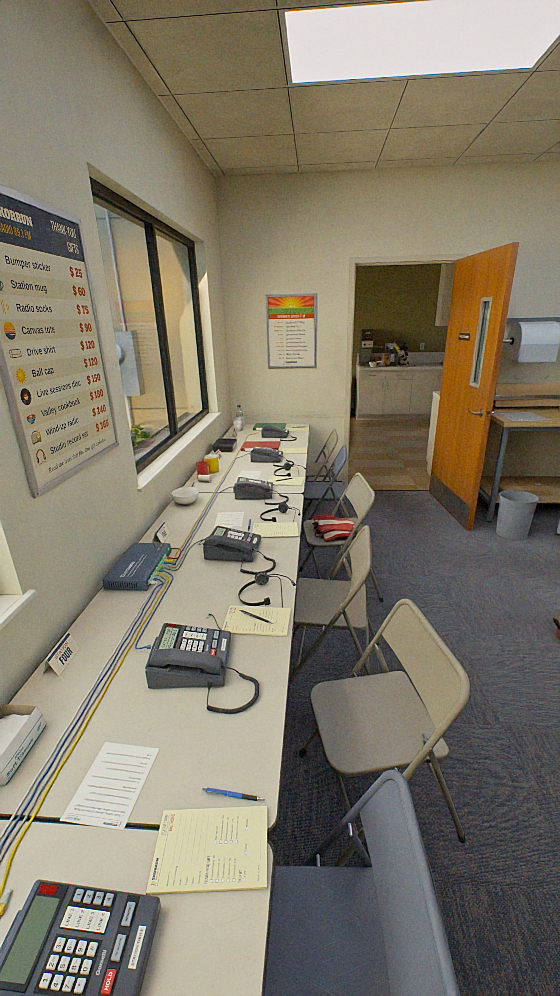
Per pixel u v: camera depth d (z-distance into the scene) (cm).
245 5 163.9
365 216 362.0
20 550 127.0
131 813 90.4
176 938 71.9
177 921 73.9
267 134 278.2
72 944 67.2
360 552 205.1
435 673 133.8
